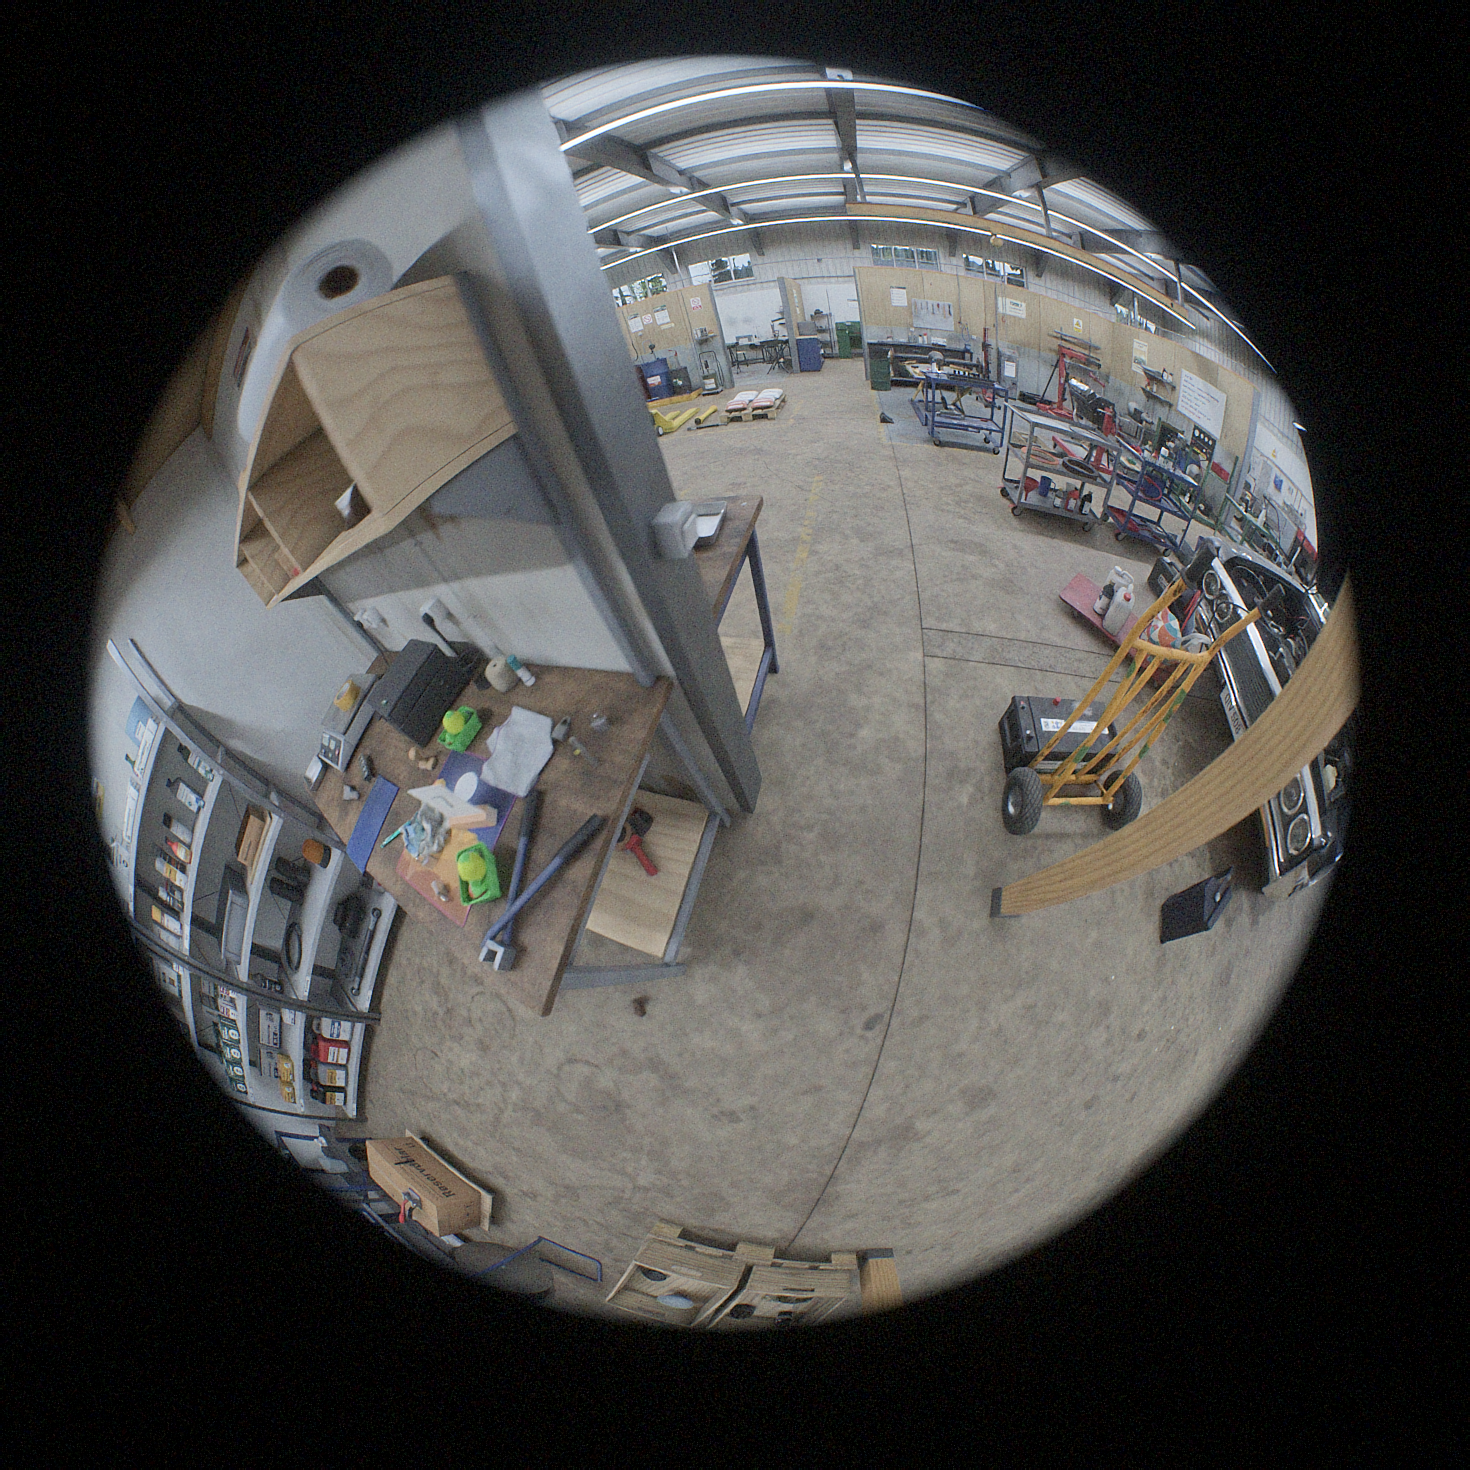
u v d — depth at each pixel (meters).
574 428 0.417
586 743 0.774
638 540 0.561
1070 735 1.153
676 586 0.697
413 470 0.270
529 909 0.580
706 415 5.146
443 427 0.284
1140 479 1.474
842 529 2.572
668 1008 1.119
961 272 4.755
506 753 0.786
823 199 3.532
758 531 2.744
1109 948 0.775
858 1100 0.774
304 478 0.348
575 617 0.773
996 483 2.719
